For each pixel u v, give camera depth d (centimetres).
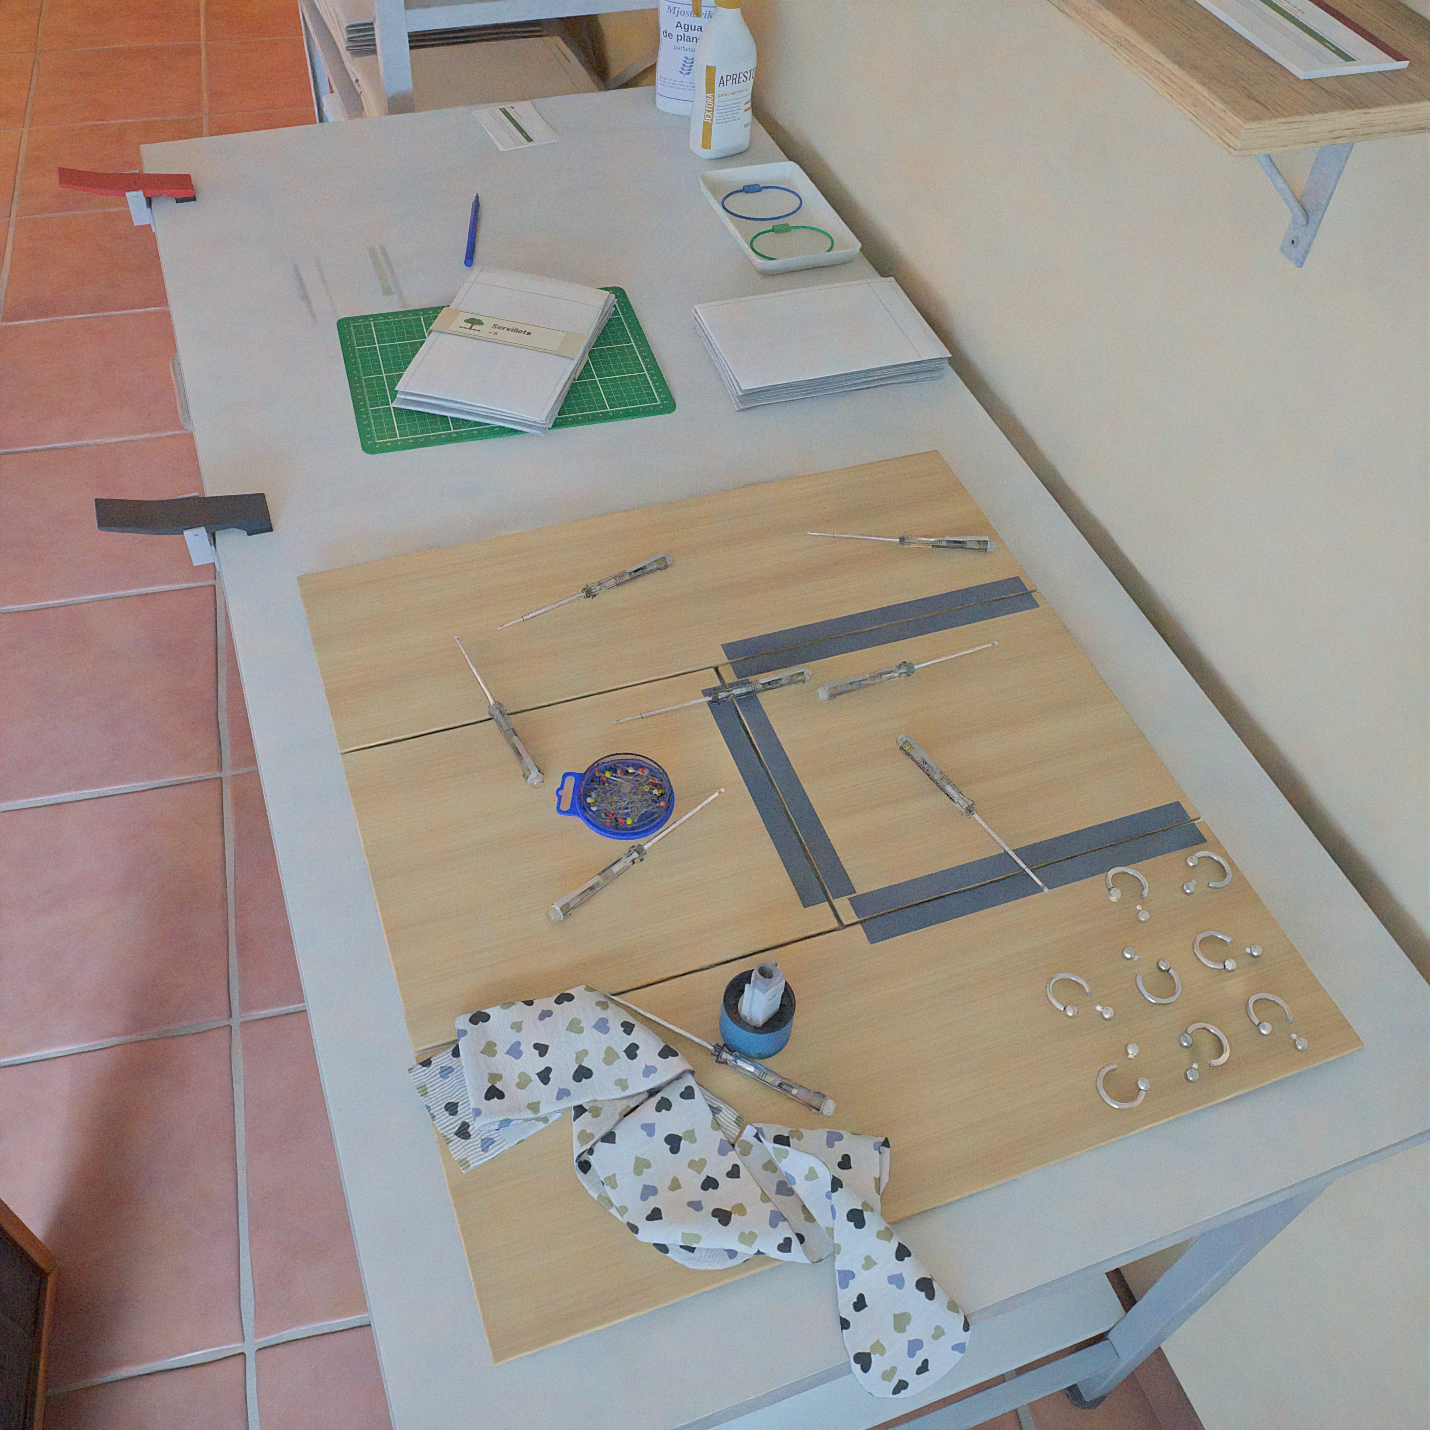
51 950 185.5
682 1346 76.9
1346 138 73.4
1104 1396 155.3
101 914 189.7
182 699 215.6
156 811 201.5
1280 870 101.0
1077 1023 90.3
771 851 97.8
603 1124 82.4
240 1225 163.6
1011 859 98.5
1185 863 98.7
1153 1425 155.0
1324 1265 119.9
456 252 148.0
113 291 286.2
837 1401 136.3
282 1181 167.1
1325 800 106.3
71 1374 151.4
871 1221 79.4
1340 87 73.9
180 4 377.6
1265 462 103.9
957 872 97.5
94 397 263.1
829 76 157.7
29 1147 167.8
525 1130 83.0
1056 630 114.1
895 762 103.8
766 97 175.9
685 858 96.9
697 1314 78.1
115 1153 168.0
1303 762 107.7
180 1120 171.3
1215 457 109.3
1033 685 109.8
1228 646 113.3
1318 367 96.5
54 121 331.4
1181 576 117.1
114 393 264.2
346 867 96.2
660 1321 77.7
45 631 223.2
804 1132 83.4
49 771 205.0
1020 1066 88.0
